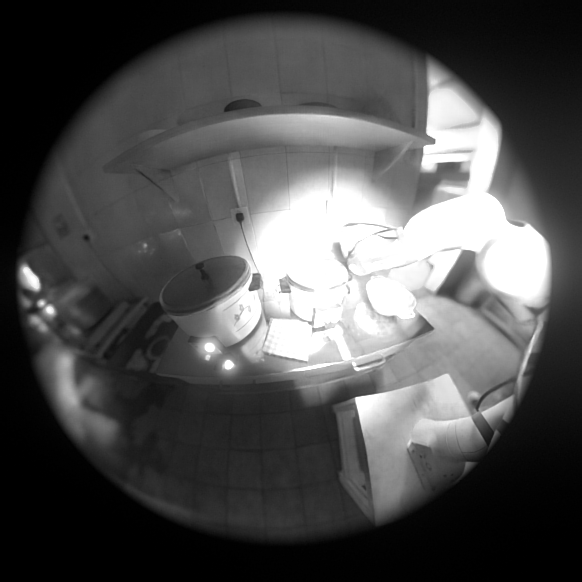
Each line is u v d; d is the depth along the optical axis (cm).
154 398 63.8
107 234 48.7
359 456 32.5
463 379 49.3
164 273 70.3
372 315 50.4
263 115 21.6
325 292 39.5
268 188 52.4
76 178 26.4
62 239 38.9
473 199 11.3
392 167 48.2
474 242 13.2
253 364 39.3
